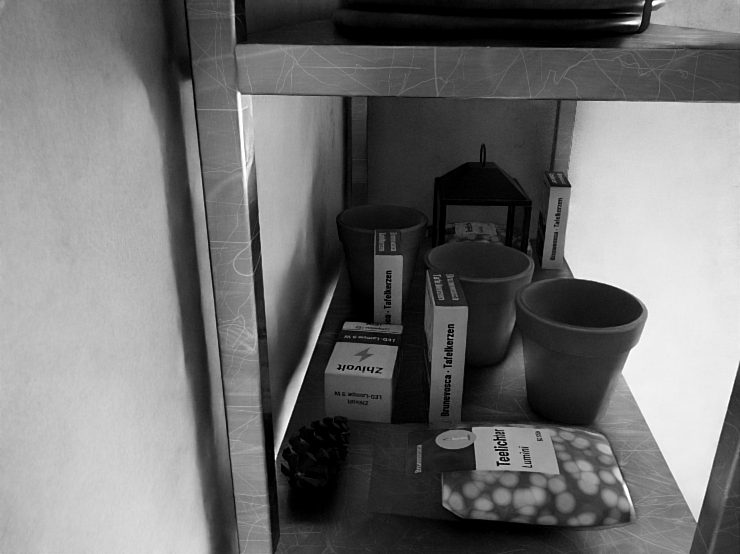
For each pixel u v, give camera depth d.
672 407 1.447
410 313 0.979
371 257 0.948
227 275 0.448
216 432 0.526
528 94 0.386
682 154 1.232
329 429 0.644
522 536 0.574
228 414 0.493
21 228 0.262
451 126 1.250
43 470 0.285
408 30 0.508
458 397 0.698
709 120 1.204
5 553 0.260
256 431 0.497
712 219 1.275
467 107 1.234
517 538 0.571
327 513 0.598
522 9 0.472
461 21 0.485
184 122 0.432
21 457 0.268
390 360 0.734
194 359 0.469
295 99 0.780
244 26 0.404
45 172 0.277
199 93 0.401
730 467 0.475
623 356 0.686
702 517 0.518
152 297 0.392
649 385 1.430
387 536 0.573
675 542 0.568
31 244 0.270
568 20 0.487
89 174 0.313
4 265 0.253
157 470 0.410
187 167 0.440
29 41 0.263
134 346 0.370
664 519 0.593
